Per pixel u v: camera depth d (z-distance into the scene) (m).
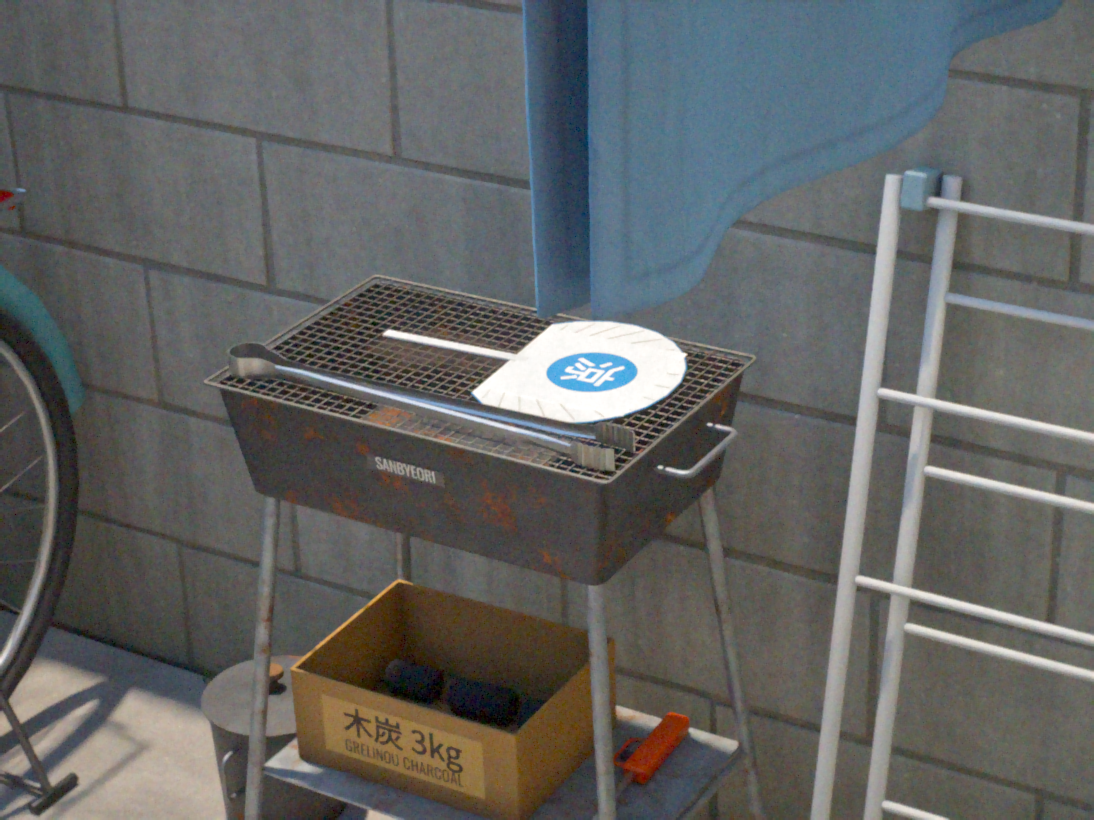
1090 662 2.517
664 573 2.774
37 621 3.140
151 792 3.027
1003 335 2.416
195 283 2.982
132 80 2.900
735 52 0.848
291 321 2.922
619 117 0.776
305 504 2.420
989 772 2.644
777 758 2.796
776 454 2.621
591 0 0.753
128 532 3.237
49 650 3.339
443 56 2.642
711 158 0.823
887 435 2.538
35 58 2.970
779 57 0.878
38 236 3.103
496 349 2.551
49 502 3.126
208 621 3.226
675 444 2.300
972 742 2.640
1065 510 2.460
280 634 3.161
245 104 2.820
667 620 2.800
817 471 2.602
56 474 3.119
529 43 0.775
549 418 2.250
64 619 3.384
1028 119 2.305
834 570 2.643
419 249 2.770
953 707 2.635
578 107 0.797
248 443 2.414
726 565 2.721
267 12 2.747
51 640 3.363
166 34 2.841
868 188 2.428
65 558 3.155
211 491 3.119
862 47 0.907
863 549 2.611
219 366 3.018
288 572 3.111
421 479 2.306
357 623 2.656
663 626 2.807
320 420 2.337
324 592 3.084
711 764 2.572
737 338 2.587
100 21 2.888
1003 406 2.449
